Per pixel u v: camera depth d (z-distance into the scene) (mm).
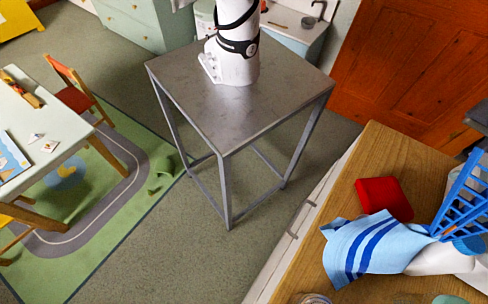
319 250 471
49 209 1361
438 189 549
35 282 1161
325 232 416
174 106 1824
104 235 1288
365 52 1370
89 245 1258
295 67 749
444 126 1398
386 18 1193
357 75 1500
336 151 1621
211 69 722
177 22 1899
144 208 1375
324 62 1817
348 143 1660
